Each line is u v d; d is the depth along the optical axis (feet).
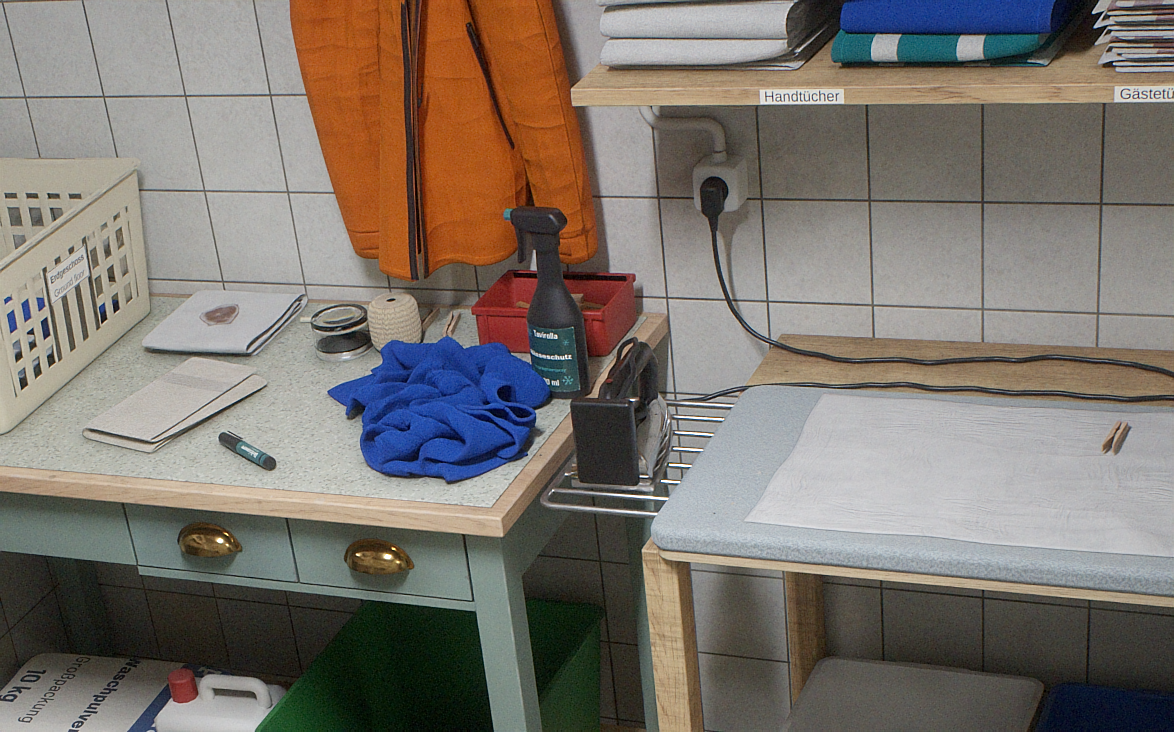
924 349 9.667
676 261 10.122
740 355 10.244
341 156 10.157
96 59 10.942
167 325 10.916
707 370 10.367
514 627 9.267
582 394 9.619
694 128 9.646
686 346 10.346
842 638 10.863
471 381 9.779
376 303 10.292
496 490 9.020
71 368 10.696
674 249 10.093
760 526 8.426
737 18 8.346
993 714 10.333
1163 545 7.821
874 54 8.186
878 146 9.388
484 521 8.873
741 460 8.906
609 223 10.168
